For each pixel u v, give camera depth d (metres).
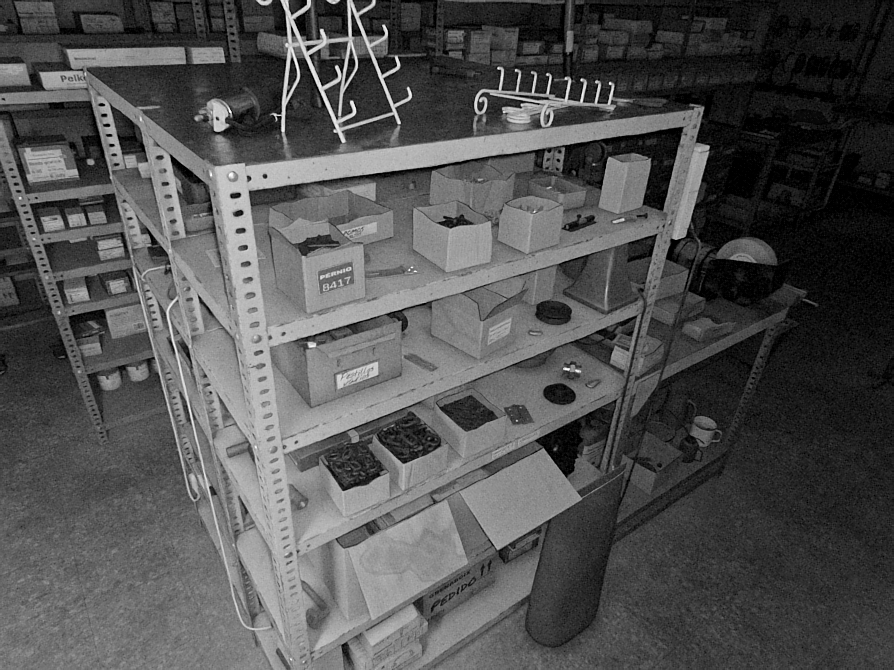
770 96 7.147
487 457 1.438
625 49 3.485
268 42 2.406
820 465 2.701
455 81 1.501
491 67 1.772
